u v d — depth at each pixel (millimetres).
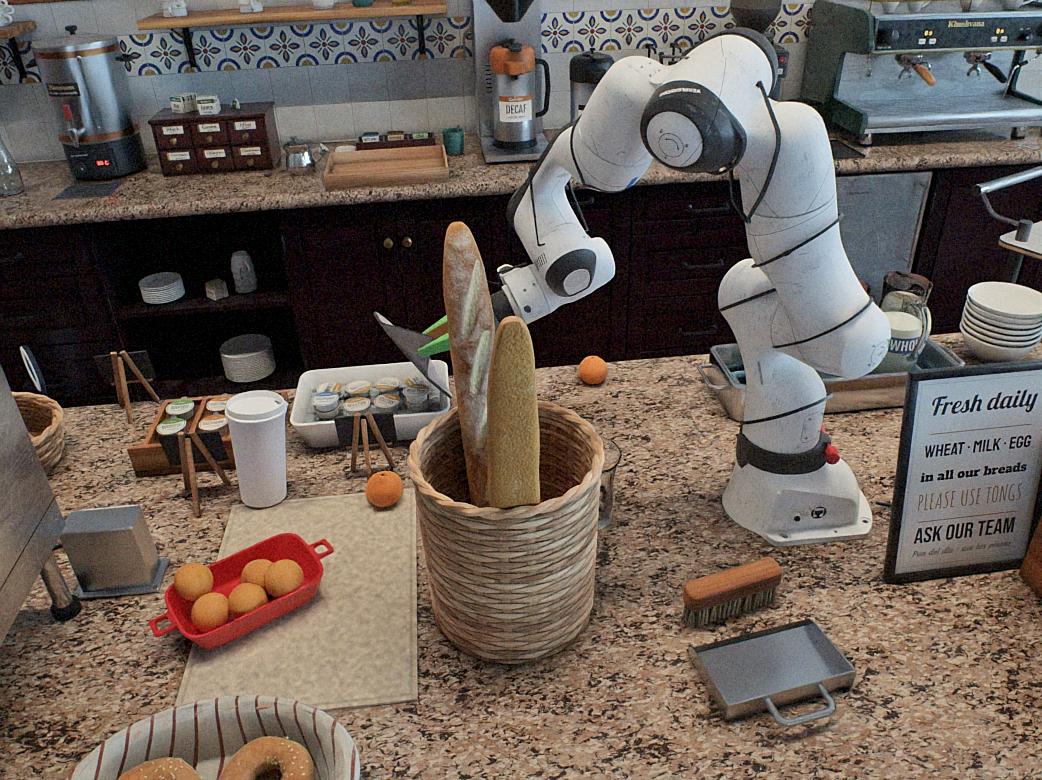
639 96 959
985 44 2872
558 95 3292
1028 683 965
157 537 1239
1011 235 2512
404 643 1046
